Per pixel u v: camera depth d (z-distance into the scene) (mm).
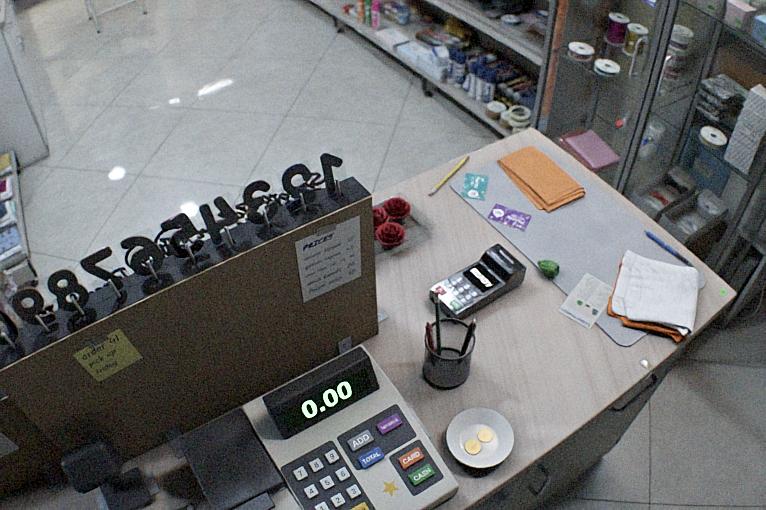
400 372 1002
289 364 959
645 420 1864
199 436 818
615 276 1136
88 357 685
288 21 3901
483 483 862
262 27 3851
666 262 1160
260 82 3328
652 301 1074
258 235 756
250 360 890
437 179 1341
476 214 1262
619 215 1255
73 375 688
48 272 2340
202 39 3774
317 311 907
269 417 841
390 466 820
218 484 767
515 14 2732
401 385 985
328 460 805
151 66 3551
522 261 1171
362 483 802
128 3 4413
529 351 1027
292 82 3314
